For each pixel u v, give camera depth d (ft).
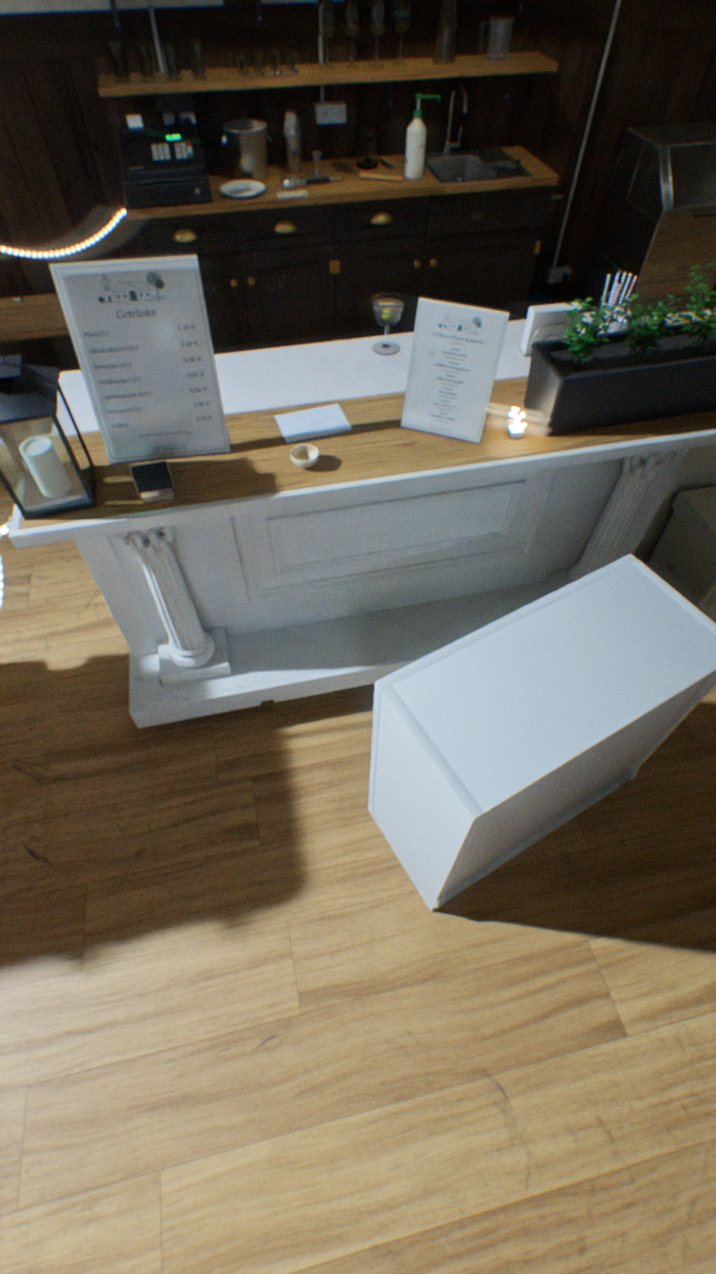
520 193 9.316
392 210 9.175
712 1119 4.684
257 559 5.869
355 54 8.817
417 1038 5.004
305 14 8.344
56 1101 4.758
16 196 9.214
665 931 5.492
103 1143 4.604
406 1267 4.200
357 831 6.053
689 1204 4.392
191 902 5.650
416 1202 4.401
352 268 9.707
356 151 9.713
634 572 4.807
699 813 6.158
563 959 5.356
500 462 4.845
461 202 9.235
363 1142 4.605
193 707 6.301
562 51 9.282
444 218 9.360
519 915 5.576
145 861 5.878
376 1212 4.369
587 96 9.805
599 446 4.970
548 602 4.619
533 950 5.400
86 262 3.985
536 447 4.956
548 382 4.755
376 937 5.466
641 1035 5.014
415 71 8.431
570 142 10.271
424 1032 5.029
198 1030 5.041
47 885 5.744
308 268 9.562
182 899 5.666
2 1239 4.288
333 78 8.296
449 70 8.501
